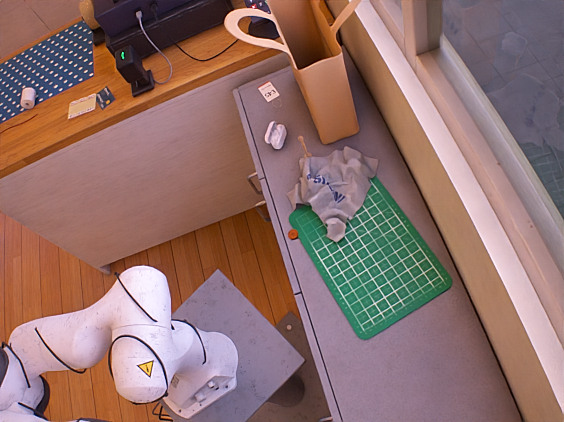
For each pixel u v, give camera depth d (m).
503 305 0.766
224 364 1.091
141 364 0.799
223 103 1.542
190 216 2.051
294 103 1.358
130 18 1.410
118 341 0.825
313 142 1.283
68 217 1.810
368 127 1.260
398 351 0.993
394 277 1.065
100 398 2.013
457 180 0.820
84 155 1.553
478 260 0.833
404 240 1.097
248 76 1.473
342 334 1.040
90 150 1.542
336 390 0.990
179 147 1.661
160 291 0.884
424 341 0.988
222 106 1.552
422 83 0.916
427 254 1.068
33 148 1.481
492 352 0.941
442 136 0.866
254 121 1.365
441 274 1.040
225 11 1.457
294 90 1.379
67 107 1.523
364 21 1.041
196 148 1.691
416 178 1.139
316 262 1.128
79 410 2.010
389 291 1.053
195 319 1.224
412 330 1.005
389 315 1.030
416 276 1.052
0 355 0.836
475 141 0.778
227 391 1.111
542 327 0.678
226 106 1.558
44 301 2.318
